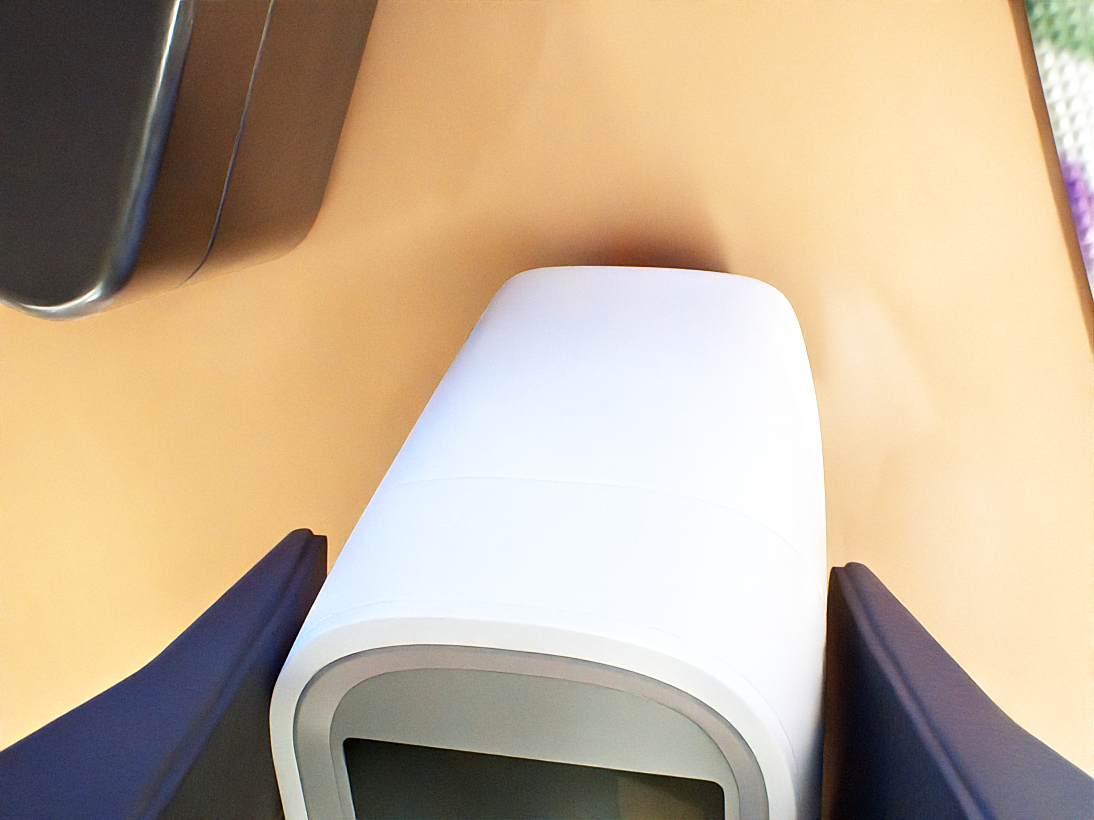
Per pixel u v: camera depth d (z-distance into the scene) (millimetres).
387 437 148
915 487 136
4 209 111
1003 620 137
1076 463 131
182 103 108
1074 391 129
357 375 147
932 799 93
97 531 160
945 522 136
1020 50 123
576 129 134
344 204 142
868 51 126
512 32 133
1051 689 138
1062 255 126
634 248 136
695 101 131
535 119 135
